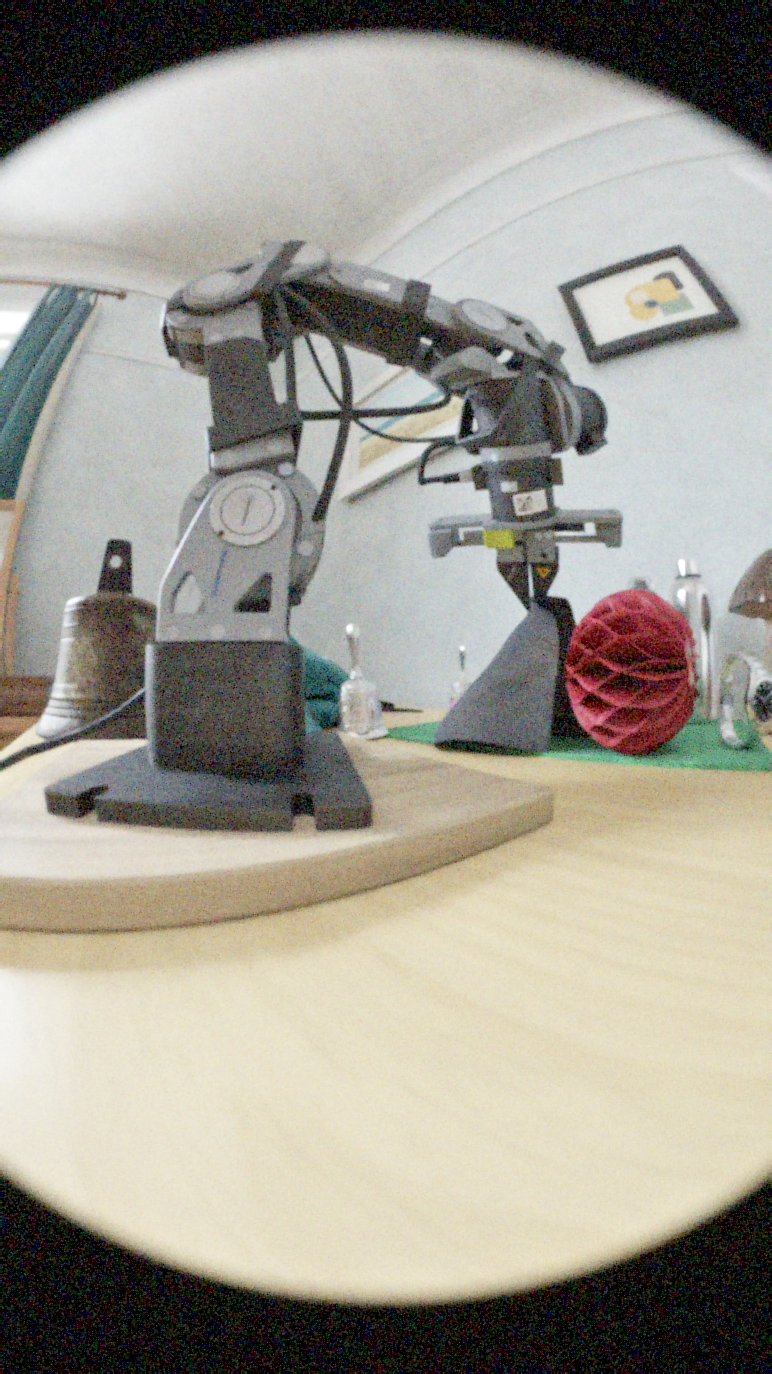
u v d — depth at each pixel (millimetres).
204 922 81
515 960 71
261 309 180
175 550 1329
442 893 106
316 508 180
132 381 1105
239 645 162
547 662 313
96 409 1024
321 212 852
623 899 88
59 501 986
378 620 1022
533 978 63
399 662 960
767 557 267
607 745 260
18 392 703
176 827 109
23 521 895
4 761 123
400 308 197
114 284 886
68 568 1039
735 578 414
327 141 454
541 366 214
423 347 259
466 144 462
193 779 141
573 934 77
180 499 1328
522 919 88
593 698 266
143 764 156
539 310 608
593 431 252
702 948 56
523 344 208
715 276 283
